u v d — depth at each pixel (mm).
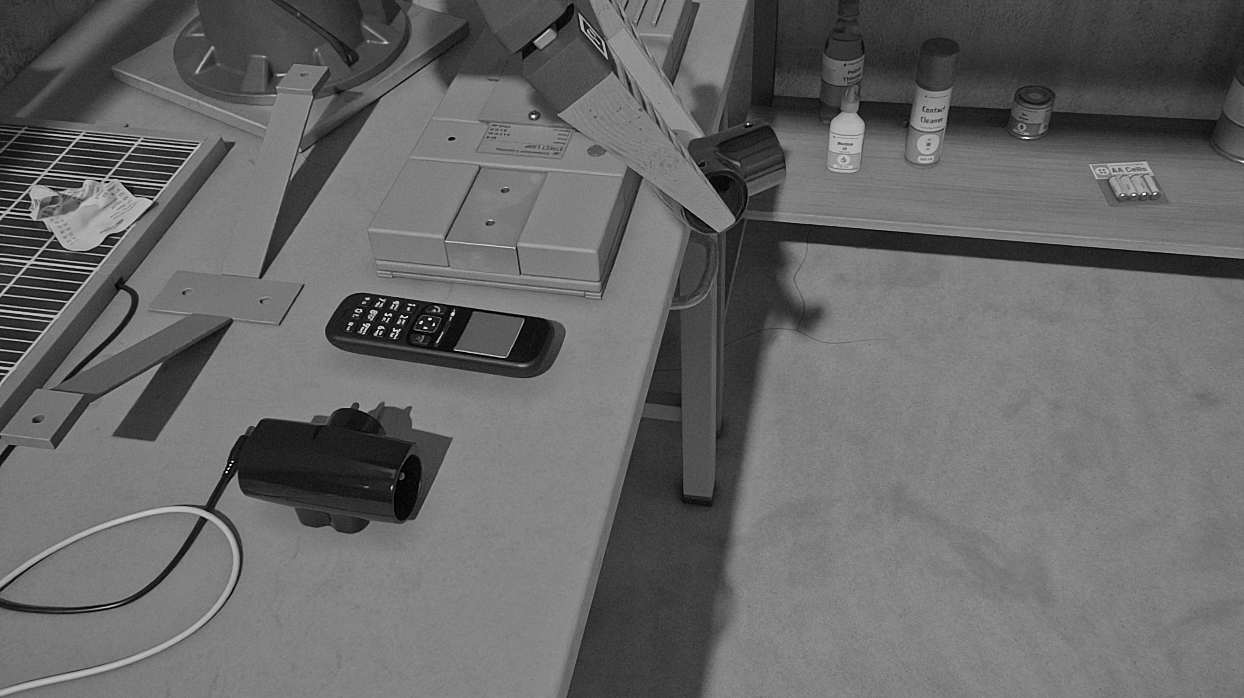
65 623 659
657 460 1699
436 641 638
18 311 830
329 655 635
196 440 754
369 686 621
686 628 1494
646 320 817
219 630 650
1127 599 1500
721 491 1652
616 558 1577
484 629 642
